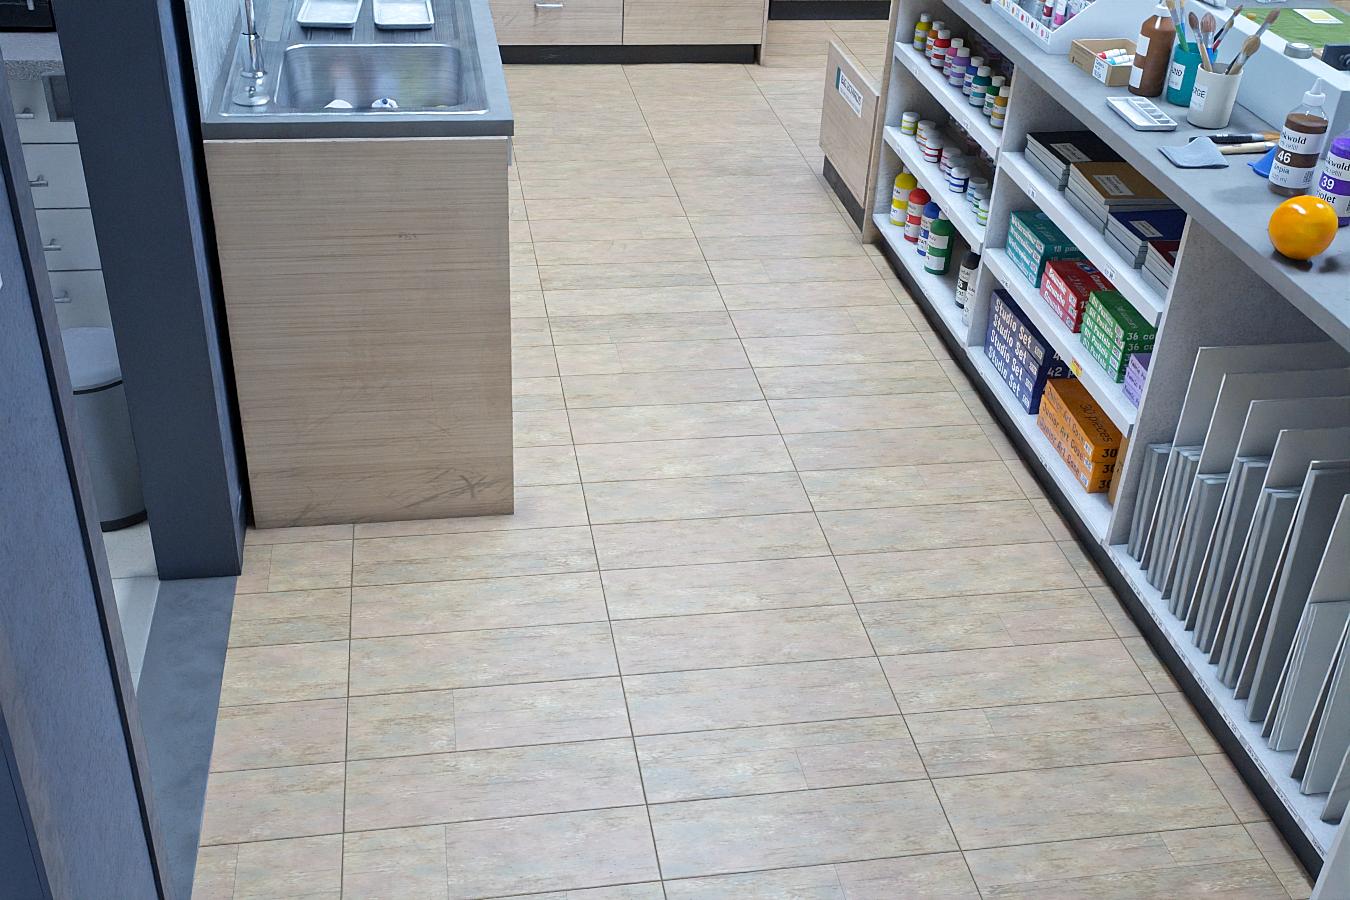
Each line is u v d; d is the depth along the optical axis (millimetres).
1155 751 2673
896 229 4387
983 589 3064
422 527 3161
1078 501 3169
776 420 3614
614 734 2644
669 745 2626
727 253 4445
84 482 1702
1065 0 3214
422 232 2824
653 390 3712
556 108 5483
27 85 2936
